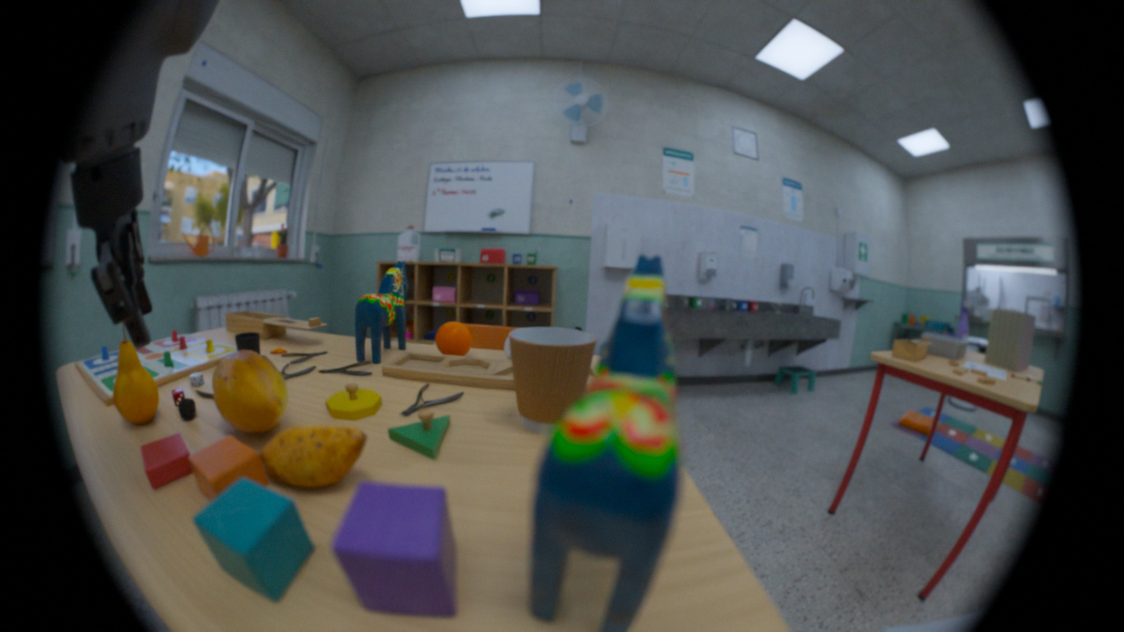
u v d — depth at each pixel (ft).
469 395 1.371
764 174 7.580
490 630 0.316
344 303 7.693
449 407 1.216
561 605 0.385
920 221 7.072
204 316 3.010
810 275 7.961
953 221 5.138
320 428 0.595
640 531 0.282
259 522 0.266
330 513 0.491
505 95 7.193
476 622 0.328
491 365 1.684
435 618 0.318
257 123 3.936
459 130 7.274
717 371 8.187
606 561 0.497
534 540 0.338
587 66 7.135
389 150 7.255
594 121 7.347
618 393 0.406
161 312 2.139
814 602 1.326
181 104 1.708
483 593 0.396
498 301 7.666
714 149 7.483
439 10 4.745
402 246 6.895
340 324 7.756
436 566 0.309
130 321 0.252
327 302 7.543
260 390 0.597
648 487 0.283
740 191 7.631
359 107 7.024
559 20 5.428
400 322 1.953
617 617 0.298
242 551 0.195
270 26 2.781
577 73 7.159
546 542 0.330
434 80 7.045
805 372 7.083
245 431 0.600
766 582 1.806
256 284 4.681
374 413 1.035
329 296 7.629
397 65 6.690
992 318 1.208
